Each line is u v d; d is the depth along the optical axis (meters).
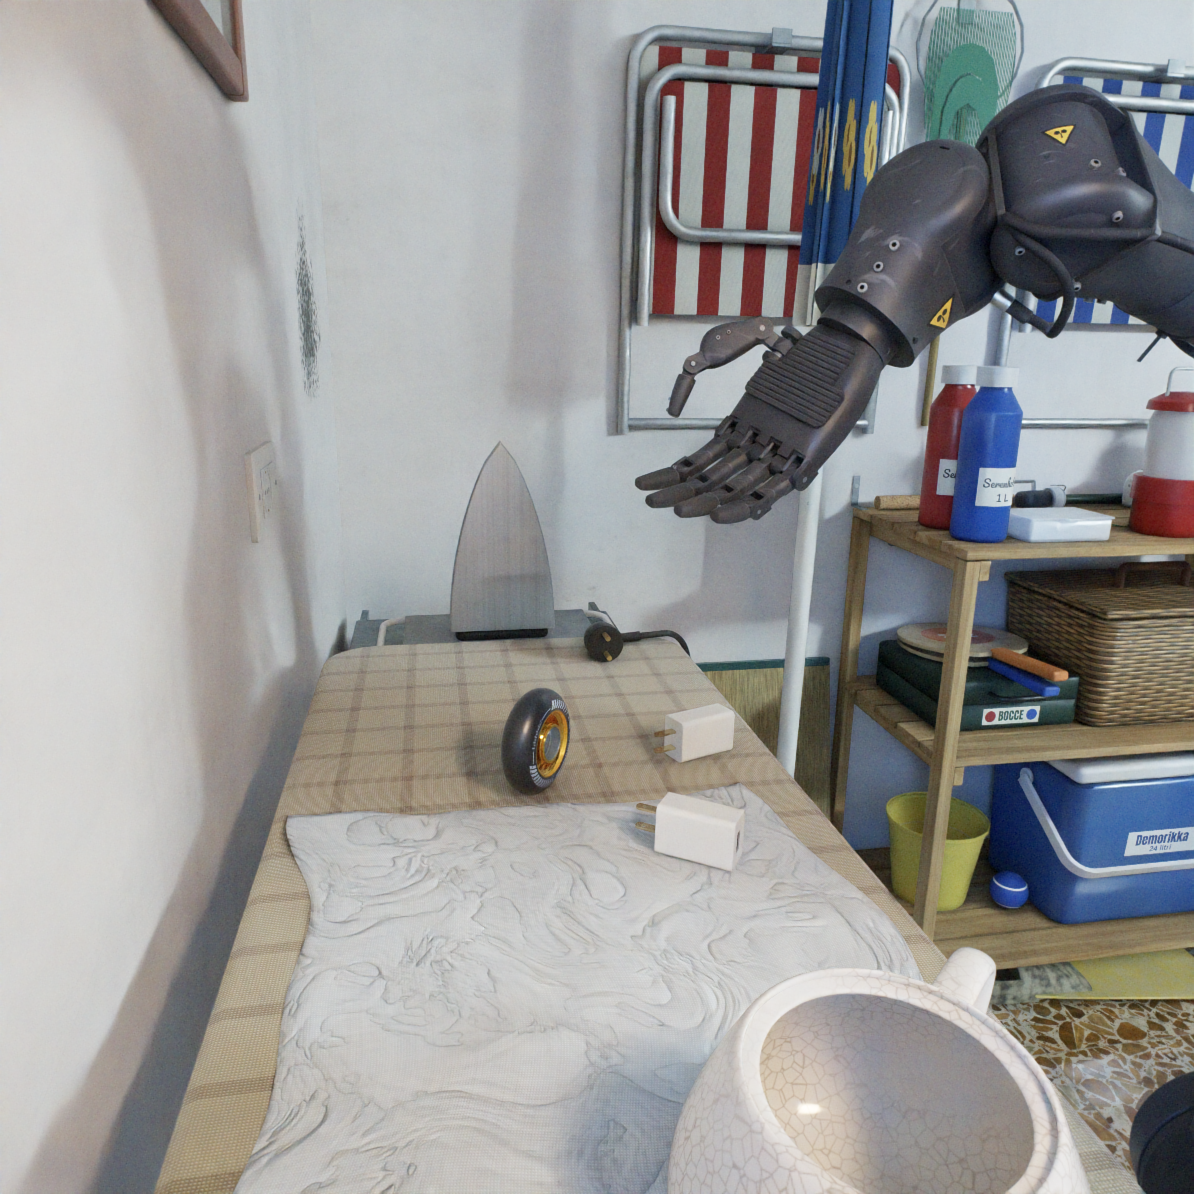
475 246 1.548
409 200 1.511
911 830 1.737
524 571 0.961
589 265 1.589
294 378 1.114
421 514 1.648
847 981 0.317
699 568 1.771
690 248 1.566
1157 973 1.784
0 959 0.330
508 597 0.965
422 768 0.654
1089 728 1.629
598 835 0.567
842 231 1.270
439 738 0.705
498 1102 0.365
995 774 1.887
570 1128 0.354
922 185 0.557
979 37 1.575
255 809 0.792
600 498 1.700
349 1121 0.356
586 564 1.728
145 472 0.518
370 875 0.520
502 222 1.546
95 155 0.455
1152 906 1.755
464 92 1.485
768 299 1.615
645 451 1.692
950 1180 0.321
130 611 0.484
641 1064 0.386
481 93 1.490
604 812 0.594
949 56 1.571
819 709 1.855
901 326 0.565
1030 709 1.616
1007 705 1.606
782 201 1.571
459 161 1.510
